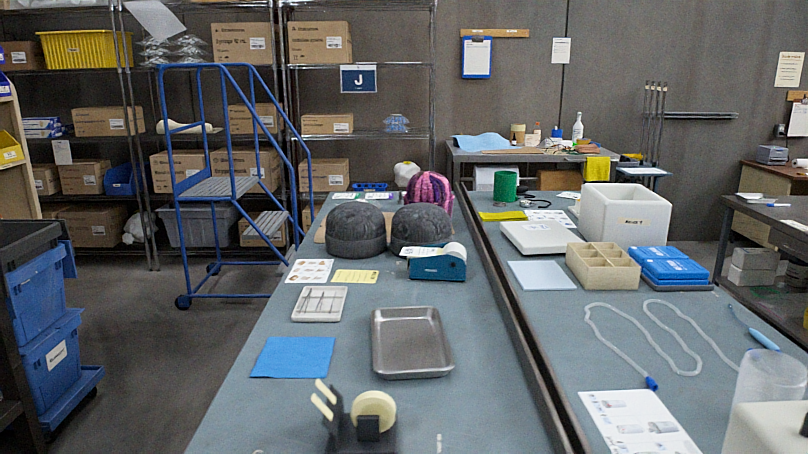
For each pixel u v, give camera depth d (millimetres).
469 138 3858
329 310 1400
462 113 4178
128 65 3444
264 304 3366
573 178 3684
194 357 2752
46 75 4067
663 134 4231
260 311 3270
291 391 1077
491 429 962
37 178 3708
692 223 4469
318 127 3622
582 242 1740
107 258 4157
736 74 4082
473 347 1243
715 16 3948
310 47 3480
